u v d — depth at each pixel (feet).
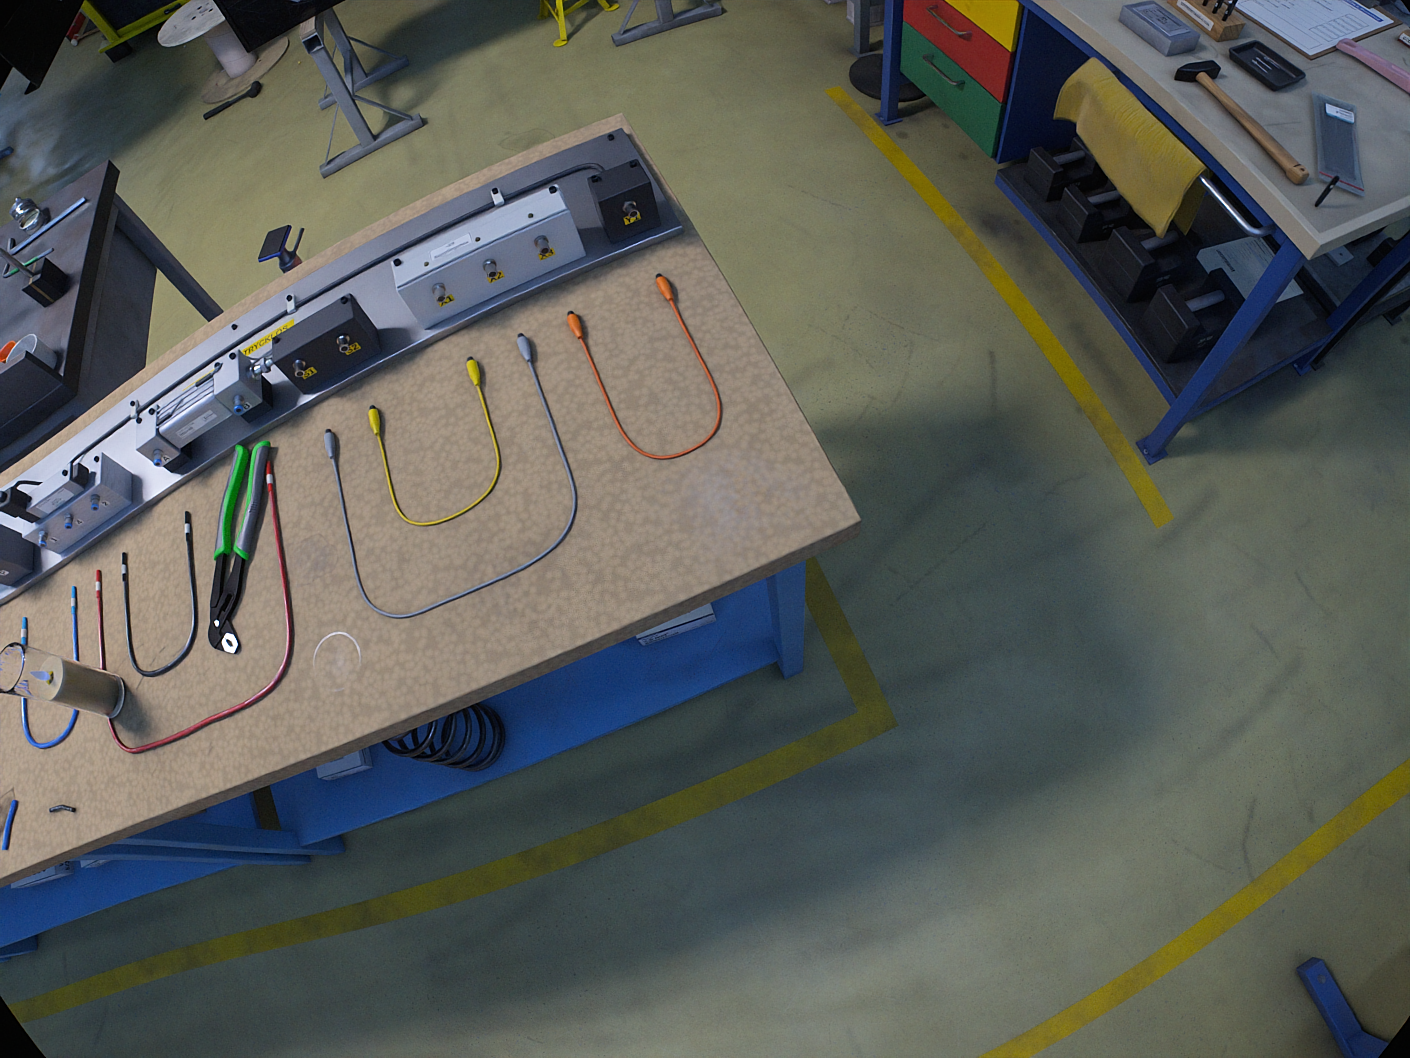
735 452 2.298
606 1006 4.162
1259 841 3.937
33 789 2.120
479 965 4.330
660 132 7.014
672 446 2.331
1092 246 5.164
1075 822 4.258
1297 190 2.823
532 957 4.332
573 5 7.775
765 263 6.181
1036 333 5.639
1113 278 4.936
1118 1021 3.655
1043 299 5.759
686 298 2.543
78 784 2.110
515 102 7.576
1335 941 3.575
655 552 2.206
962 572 4.999
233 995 4.284
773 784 4.629
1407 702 4.071
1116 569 4.854
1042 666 4.684
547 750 4.288
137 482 2.556
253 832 3.750
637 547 2.219
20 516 2.231
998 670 4.717
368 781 4.315
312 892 4.599
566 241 2.521
